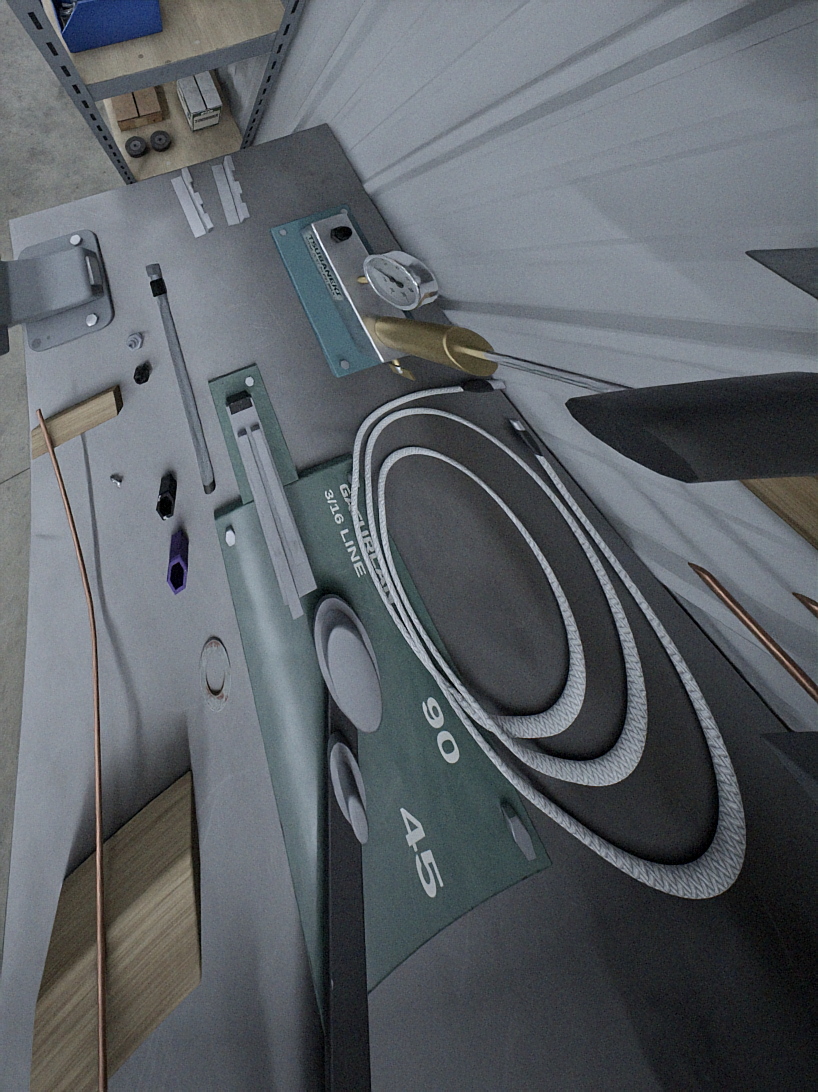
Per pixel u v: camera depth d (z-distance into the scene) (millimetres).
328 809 297
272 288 421
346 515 341
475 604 338
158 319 408
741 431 159
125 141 944
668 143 243
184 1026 294
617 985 304
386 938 294
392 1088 293
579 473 380
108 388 383
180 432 368
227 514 340
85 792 311
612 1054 299
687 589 340
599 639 338
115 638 327
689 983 307
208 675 321
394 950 293
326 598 317
